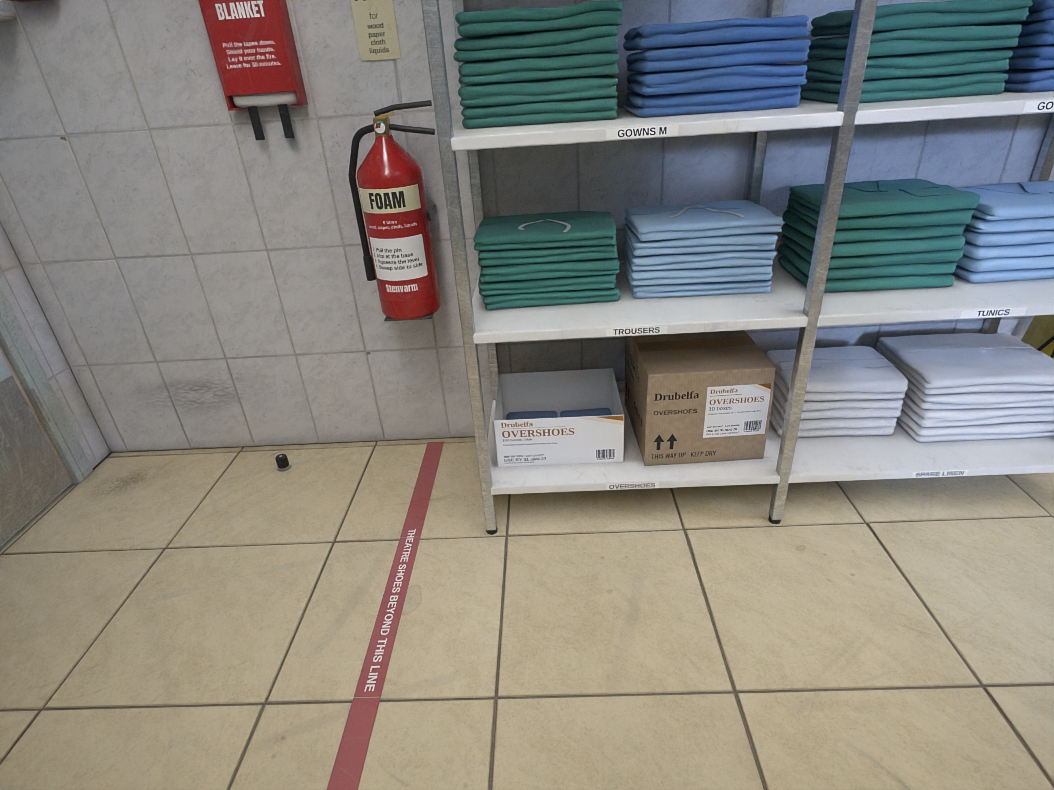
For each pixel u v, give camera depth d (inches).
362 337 66.09
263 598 51.51
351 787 37.32
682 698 41.15
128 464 71.41
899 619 45.67
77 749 40.62
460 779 37.37
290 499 63.47
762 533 54.67
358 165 57.37
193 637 48.31
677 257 49.23
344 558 55.18
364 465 68.18
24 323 62.73
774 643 44.50
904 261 48.37
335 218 59.83
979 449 54.58
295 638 47.59
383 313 59.42
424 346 66.44
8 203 59.60
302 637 47.64
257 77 52.29
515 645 45.76
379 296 58.91
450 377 68.26
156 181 58.36
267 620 49.37
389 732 40.32
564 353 66.58
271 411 70.81
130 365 68.16
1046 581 47.96
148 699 43.64
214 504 63.53
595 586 50.40
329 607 50.17
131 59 53.35
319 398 69.85
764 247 48.52
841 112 38.97
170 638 48.37
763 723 39.28
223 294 63.87
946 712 39.18
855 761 36.86
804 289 50.96
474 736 39.72
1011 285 48.84
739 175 57.27
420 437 72.25
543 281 50.13
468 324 46.49
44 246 61.64
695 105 43.56
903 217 46.71
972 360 55.71
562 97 43.55
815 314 45.65
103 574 55.29
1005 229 47.37
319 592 51.71
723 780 36.36
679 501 59.30
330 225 60.16
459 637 46.71
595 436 54.99
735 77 42.33
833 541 53.25
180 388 69.49
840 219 47.01
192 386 69.34
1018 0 40.35
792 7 50.71
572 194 58.36
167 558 56.65
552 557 53.66
